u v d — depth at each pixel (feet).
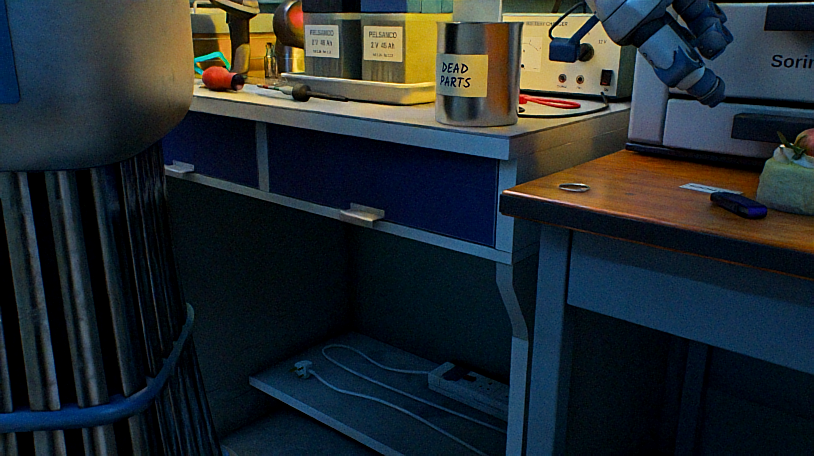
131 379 2.543
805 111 2.271
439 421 4.691
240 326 5.109
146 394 2.562
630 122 2.691
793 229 1.786
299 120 2.989
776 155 2.012
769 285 1.847
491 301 5.060
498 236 2.524
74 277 2.373
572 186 2.216
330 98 3.080
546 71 3.396
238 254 4.966
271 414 5.476
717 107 2.437
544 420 2.433
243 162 3.410
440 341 5.471
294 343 5.574
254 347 5.254
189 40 2.823
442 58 2.519
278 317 5.385
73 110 2.104
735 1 2.450
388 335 5.838
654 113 2.620
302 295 5.539
